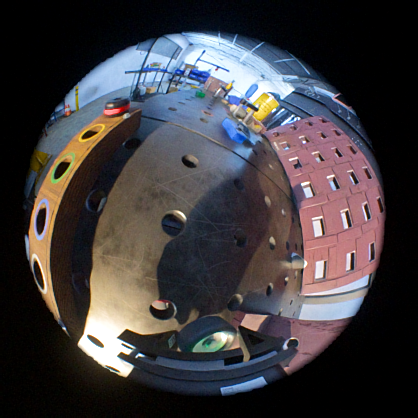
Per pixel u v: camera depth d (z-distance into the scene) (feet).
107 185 0.280
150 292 0.255
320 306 1.309
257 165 0.871
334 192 0.656
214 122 0.818
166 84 8.544
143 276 0.264
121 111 0.214
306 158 1.084
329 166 0.719
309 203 0.978
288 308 0.564
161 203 0.368
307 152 1.066
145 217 0.327
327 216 0.720
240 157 0.785
